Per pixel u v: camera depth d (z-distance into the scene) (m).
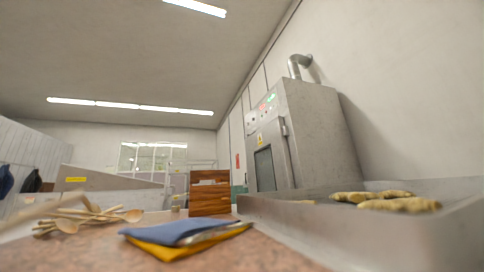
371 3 1.217
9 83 3.377
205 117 6.085
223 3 2.240
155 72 3.531
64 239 0.234
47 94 3.939
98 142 5.657
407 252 0.096
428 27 0.894
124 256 0.172
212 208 0.410
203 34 2.708
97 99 4.380
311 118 1.223
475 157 0.715
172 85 4.037
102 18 2.283
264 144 1.397
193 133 7.027
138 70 3.426
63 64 3.049
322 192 0.542
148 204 3.098
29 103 4.249
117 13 2.240
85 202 0.289
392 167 1.059
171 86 4.075
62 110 4.797
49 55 2.800
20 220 0.074
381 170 1.123
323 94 1.388
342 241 0.139
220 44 2.934
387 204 0.252
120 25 2.421
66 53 2.807
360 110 1.292
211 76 3.804
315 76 1.785
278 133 1.195
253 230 0.251
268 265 0.140
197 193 0.412
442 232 0.086
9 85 3.441
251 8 2.332
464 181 0.378
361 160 1.264
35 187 3.740
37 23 2.213
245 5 2.285
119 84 3.831
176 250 0.164
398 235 0.101
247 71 3.710
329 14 1.619
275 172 1.206
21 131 3.446
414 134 0.955
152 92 4.269
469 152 0.735
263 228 0.262
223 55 3.197
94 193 2.857
